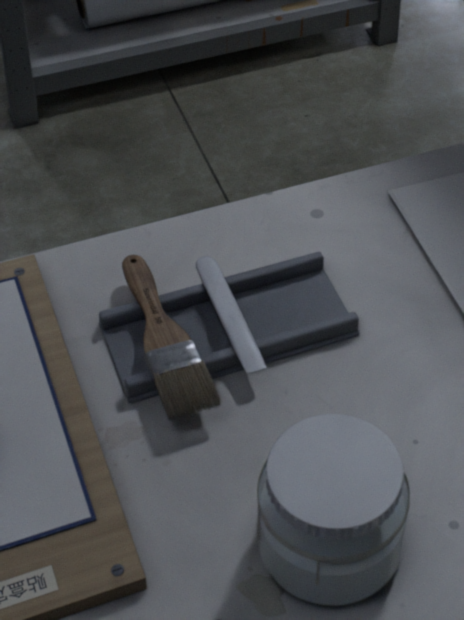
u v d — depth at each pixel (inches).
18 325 51.48
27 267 54.00
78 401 48.83
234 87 113.99
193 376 49.03
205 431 48.77
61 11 114.05
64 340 51.99
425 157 60.82
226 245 56.19
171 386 48.65
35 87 107.60
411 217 57.43
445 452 48.26
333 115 111.34
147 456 47.87
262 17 113.96
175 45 110.58
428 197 58.44
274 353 51.34
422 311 53.53
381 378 50.84
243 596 43.69
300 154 107.42
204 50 111.94
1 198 102.72
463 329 52.84
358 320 52.13
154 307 51.62
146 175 105.10
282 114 111.30
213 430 48.81
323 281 54.48
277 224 57.24
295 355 51.63
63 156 106.65
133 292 52.39
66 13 113.84
